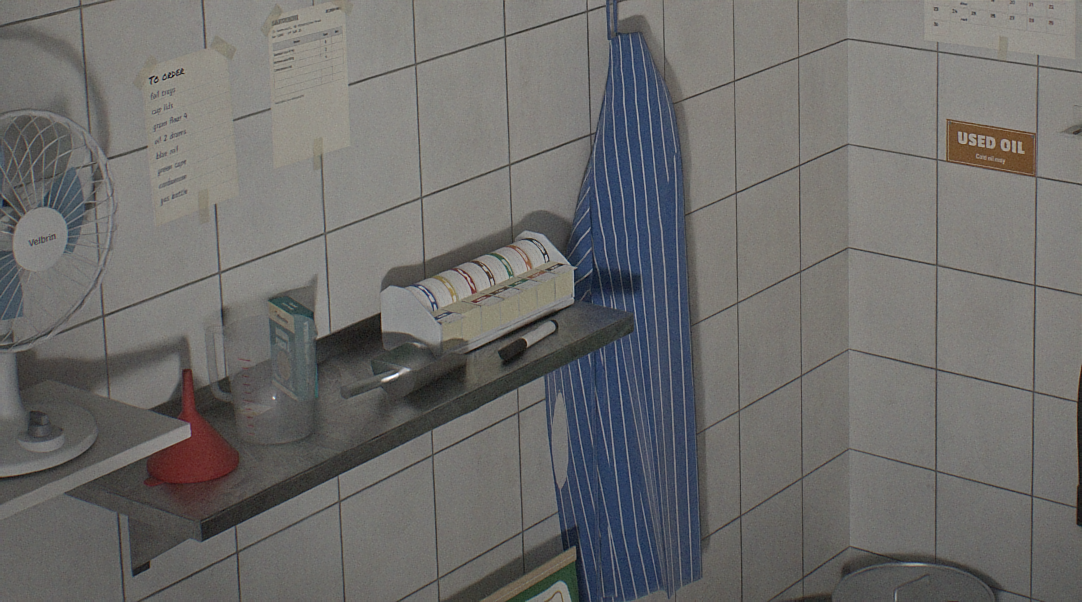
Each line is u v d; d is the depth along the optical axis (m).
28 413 2.765
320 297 3.392
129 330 3.112
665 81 4.003
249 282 3.276
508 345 3.399
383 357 3.307
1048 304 4.300
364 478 3.510
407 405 3.237
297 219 3.338
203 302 3.212
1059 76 4.201
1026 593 4.443
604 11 3.847
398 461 3.567
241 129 3.232
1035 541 4.410
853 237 4.526
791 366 4.421
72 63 2.987
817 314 4.474
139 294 3.118
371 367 3.377
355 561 3.515
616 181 3.832
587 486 3.923
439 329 3.365
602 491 3.920
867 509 4.625
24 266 2.642
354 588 3.520
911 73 4.382
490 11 3.620
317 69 3.335
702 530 4.244
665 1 3.977
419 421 3.205
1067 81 4.194
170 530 2.936
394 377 3.257
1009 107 4.273
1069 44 4.176
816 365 4.492
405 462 3.580
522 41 3.689
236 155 3.230
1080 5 4.151
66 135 2.992
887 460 4.575
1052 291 4.290
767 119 4.264
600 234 3.853
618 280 3.855
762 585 4.426
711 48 4.099
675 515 3.932
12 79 2.915
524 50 3.696
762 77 4.236
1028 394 4.360
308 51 3.317
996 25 4.256
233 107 3.216
